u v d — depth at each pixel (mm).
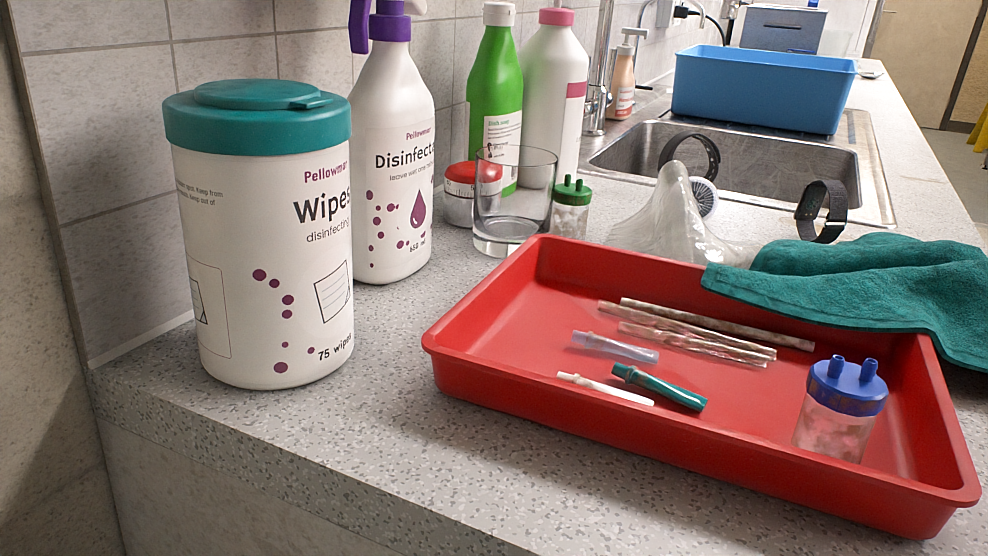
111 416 457
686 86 1367
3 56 365
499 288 527
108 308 451
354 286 581
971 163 5101
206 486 437
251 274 397
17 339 408
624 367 458
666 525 349
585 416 397
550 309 556
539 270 611
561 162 820
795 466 353
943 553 343
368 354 483
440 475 373
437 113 793
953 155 5317
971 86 6043
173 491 457
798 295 523
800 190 1244
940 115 6210
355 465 377
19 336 409
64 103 393
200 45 469
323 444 391
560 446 402
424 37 729
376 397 436
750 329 527
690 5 2045
